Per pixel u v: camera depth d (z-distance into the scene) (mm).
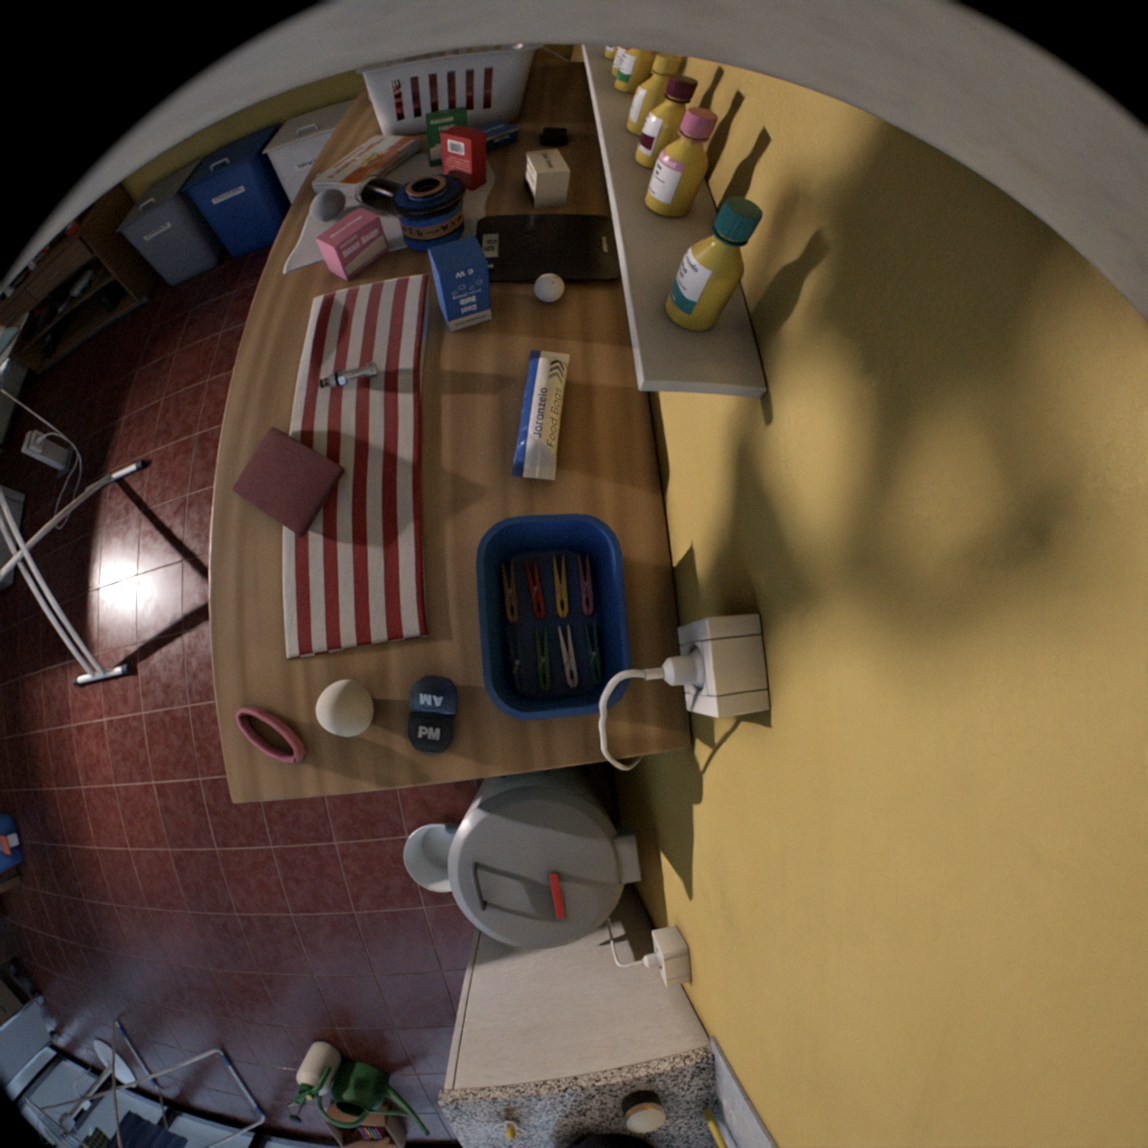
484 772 537
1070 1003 114
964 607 177
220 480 448
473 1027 723
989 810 171
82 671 1015
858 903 273
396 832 1333
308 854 1264
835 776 294
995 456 144
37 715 925
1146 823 96
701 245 216
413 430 505
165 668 1132
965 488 163
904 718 225
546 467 523
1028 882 147
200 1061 1079
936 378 160
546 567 546
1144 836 97
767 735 388
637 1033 700
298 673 485
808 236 204
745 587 394
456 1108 531
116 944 1010
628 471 570
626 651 481
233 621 462
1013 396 126
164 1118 802
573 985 858
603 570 528
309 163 763
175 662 1143
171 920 1110
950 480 170
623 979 868
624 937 1035
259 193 780
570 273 528
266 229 997
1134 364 73
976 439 151
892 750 236
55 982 817
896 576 217
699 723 562
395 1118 1272
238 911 1191
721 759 503
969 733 182
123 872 1055
